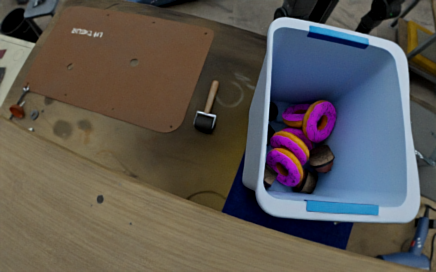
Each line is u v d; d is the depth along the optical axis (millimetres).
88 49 737
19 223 98
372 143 391
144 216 101
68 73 715
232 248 97
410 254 520
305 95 576
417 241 531
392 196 317
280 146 546
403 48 1620
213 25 759
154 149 654
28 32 1592
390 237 584
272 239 98
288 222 599
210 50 734
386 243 580
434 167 634
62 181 104
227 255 97
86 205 102
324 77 481
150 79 705
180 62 719
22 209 100
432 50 1559
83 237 98
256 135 418
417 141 656
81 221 100
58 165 106
